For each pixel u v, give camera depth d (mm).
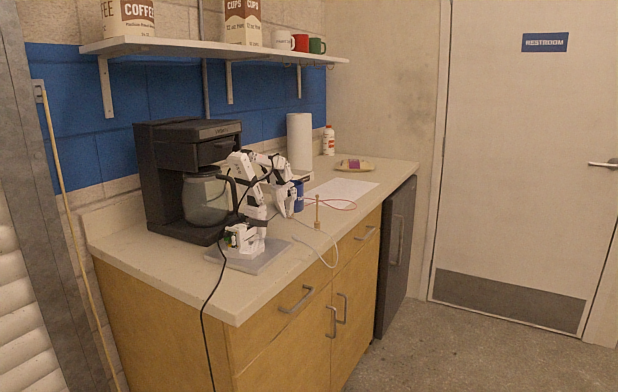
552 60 1457
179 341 806
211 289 727
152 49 869
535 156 1603
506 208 1741
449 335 1811
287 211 994
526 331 1788
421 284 2113
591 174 1488
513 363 1574
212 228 962
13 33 663
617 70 1338
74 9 828
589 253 1571
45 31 779
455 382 1495
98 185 968
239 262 813
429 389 1468
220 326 691
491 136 1693
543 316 1762
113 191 1014
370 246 1417
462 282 1971
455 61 1688
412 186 1783
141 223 1089
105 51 827
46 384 837
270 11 1545
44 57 787
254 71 1516
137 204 1073
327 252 1050
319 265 1013
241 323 664
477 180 1787
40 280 778
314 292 1010
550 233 1650
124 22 770
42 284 783
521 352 1640
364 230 1321
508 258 1796
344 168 1679
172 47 861
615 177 1439
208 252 863
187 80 1203
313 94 1995
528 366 1547
